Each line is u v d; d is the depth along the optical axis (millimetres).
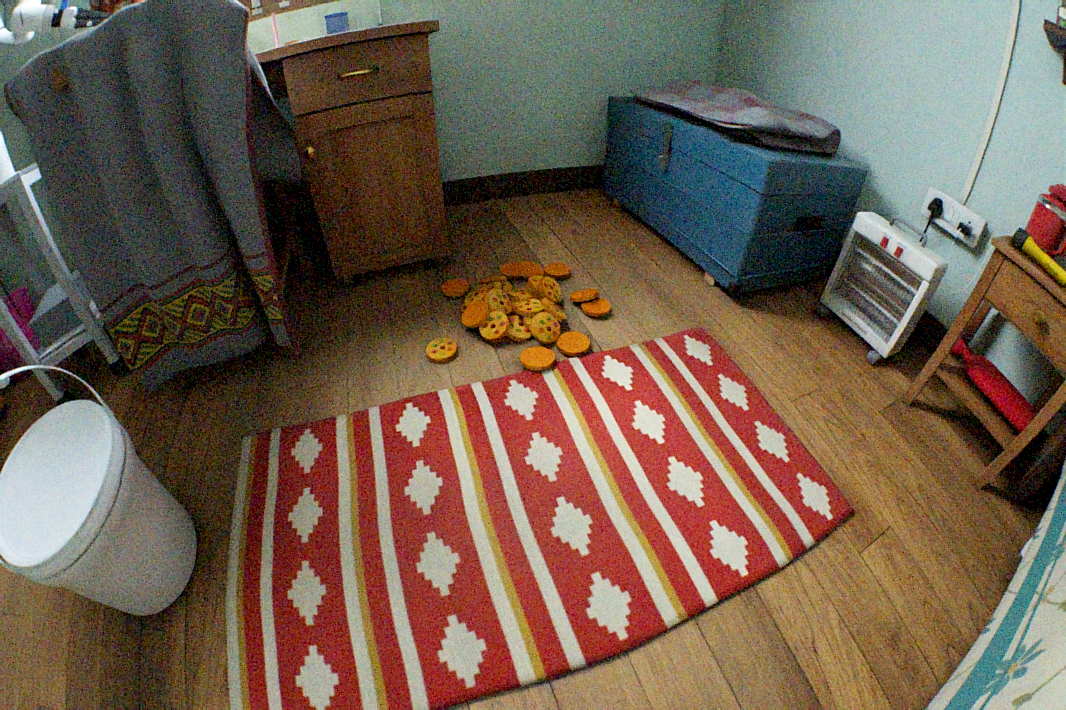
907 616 482
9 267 886
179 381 871
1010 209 617
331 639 516
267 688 436
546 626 551
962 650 394
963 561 525
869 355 975
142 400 867
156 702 364
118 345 652
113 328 628
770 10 1147
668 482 739
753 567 600
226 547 610
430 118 963
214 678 430
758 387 920
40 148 349
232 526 636
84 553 311
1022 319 499
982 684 155
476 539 661
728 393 899
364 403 887
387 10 1074
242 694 419
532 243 1428
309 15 985
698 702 454
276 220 1137
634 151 1424
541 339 1006
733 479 736
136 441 764
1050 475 489
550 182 1765
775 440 795
